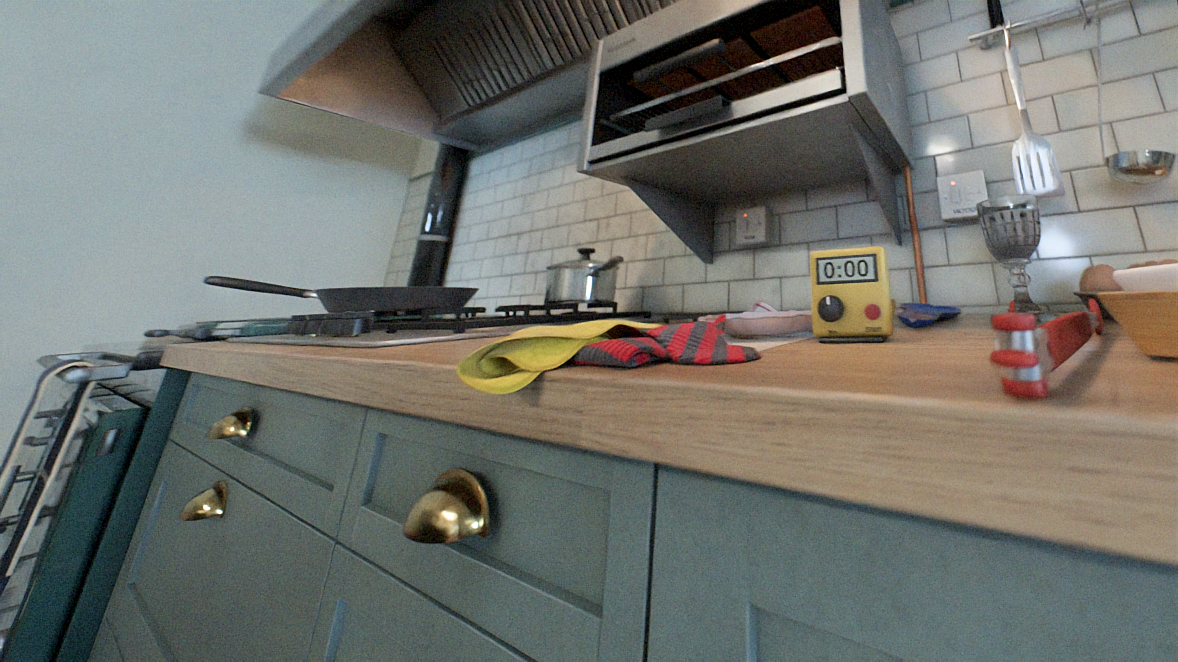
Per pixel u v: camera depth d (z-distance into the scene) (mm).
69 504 692
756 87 844
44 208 1206
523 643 254
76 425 744
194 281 1415
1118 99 670
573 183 1339
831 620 177
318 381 401
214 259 1459
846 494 150
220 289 1461
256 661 423
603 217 1225
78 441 769
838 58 753
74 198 1248
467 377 226
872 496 146
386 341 495
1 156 1163
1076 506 120
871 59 544
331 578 378
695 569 212
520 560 282
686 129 620
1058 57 729
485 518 295
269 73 1175
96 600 694
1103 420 121
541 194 1413
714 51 570
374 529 364
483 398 268
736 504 210
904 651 163
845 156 711
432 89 1547
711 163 718
